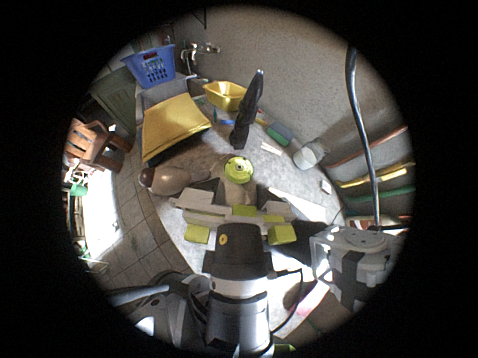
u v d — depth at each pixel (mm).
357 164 175
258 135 292
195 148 239
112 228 624
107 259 448
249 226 84
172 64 363
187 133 193
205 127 202
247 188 221
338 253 57
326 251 96
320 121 213
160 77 389
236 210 92
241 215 89
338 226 102
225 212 98
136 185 896
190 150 234
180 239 159
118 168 861
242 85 340
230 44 200
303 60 126
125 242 626
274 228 92
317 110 199
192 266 142
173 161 216
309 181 261
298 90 202
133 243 655
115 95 483
